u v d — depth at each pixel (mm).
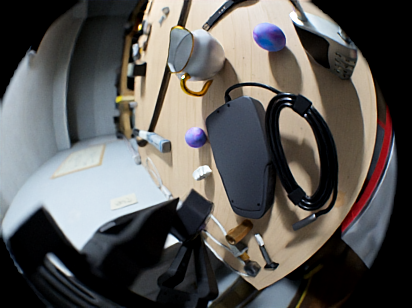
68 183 491
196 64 108
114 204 408
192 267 502
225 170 152
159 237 52
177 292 62
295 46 51
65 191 421
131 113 1485
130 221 72
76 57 984
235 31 93
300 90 74
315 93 62
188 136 191
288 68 73
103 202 414
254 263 160
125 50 1158
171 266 89
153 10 235
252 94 121
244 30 83
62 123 1069
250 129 110
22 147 303
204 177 220
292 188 87
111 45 1339
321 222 77
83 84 1454
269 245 140
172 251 316
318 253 602
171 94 271
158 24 236
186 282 605
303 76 64
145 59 388
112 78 1793
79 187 477
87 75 1412
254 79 111
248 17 64
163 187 441
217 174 208
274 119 88
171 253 317
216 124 146
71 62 970
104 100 1910
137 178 612
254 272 149
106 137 1819
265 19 51
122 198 447
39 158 629
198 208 97
